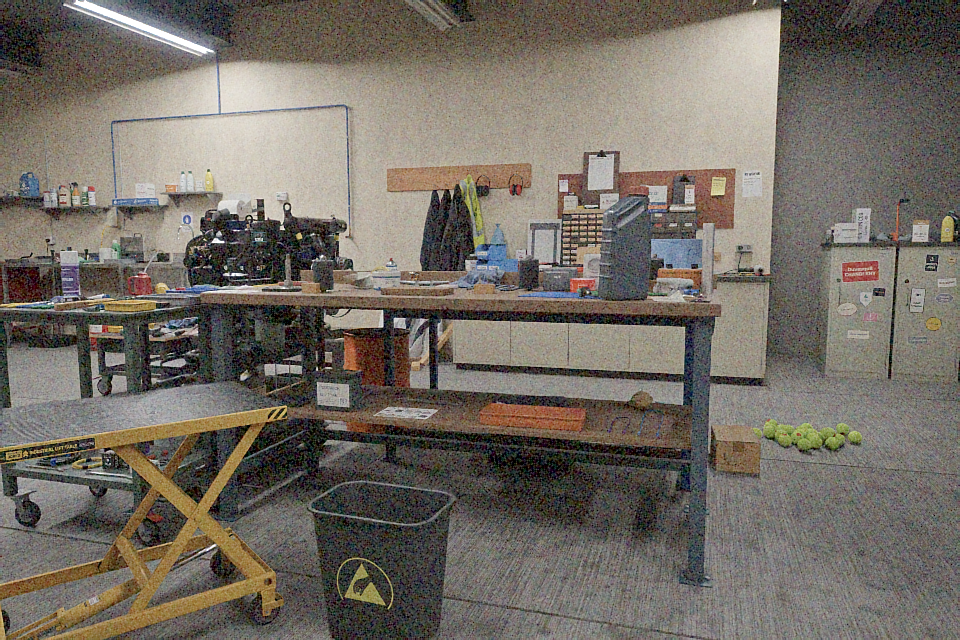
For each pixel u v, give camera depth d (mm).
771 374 5751
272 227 4585
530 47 6079
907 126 6270
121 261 6927
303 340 3284
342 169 6749
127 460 1753
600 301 2200
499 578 2266
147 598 1803
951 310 5338
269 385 4996
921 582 2229
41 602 2125
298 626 1986
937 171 6238
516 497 2988
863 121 6370
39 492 3071
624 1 5805
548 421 2415
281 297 2549
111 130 7485
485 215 6366
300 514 2810
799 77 6489
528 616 2035
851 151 6426
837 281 5552
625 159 5940
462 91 6305
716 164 5726
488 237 6380
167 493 1818
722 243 5778
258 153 7009
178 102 7229
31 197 7697
